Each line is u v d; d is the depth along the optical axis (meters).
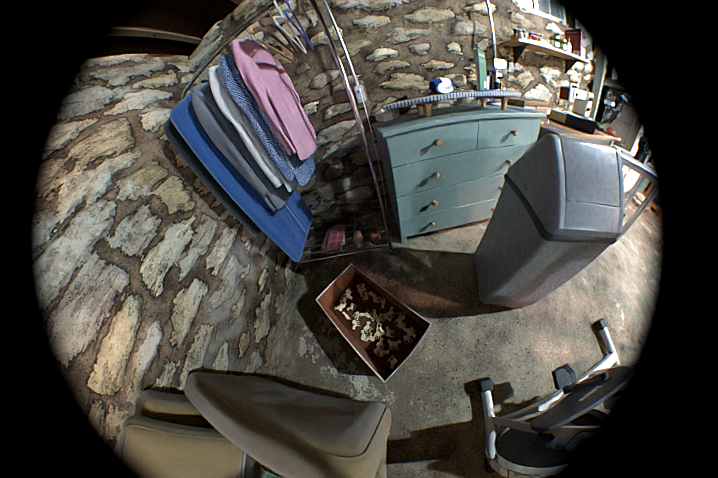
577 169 0.132
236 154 0.522
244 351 0.689
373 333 0.779
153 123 0.330
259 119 0.445
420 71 0.611
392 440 0.367
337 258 1.284
